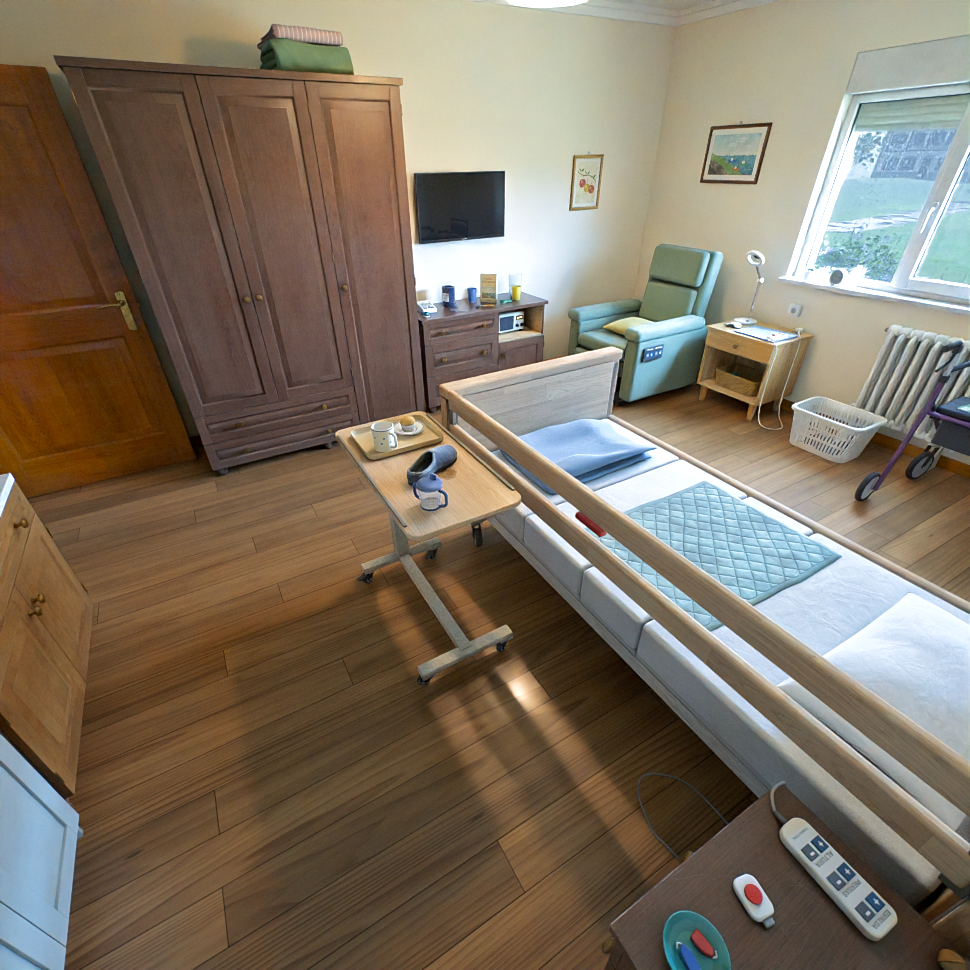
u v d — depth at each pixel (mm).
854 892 855
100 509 2923
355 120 2631
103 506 2948
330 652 2055
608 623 1677
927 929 832
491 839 1488
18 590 1558
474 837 1493
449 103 3327
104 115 2183
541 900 1367
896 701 1176
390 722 1797
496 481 1685
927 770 863
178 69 2213
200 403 2910
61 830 1390
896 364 3206
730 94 3652
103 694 1911
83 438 3012
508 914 1343
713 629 1497
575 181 4032
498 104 3480
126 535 2717
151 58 2566
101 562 2537
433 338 3620
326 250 2853
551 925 1323
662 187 4334
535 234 4089
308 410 3250
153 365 3006
